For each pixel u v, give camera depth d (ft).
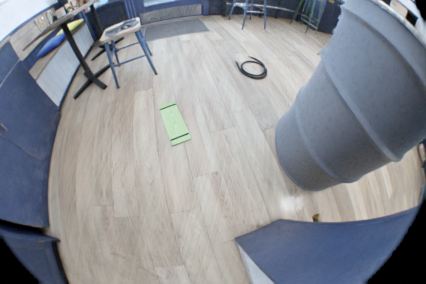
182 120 2.955
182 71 3.917
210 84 3.591
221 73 3.843
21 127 1.359
